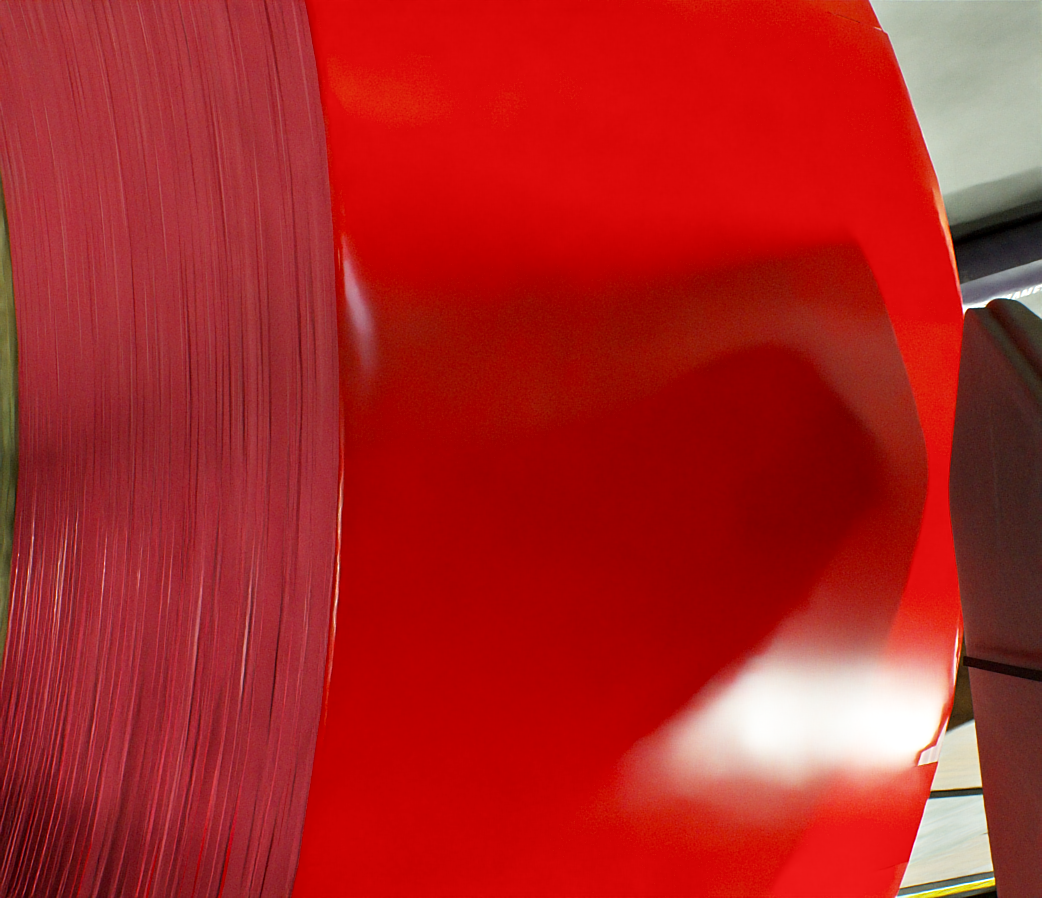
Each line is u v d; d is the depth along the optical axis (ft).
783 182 0.321
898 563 0.334
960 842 3.731
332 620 0.241
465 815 0.263
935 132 0.946
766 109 0.324
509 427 0.263
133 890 0.270
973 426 0.317
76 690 0.283
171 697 0.265
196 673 0.262
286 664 0.248
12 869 0.294
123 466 0.276
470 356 0.258
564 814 0.279
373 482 0.244
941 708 0.352
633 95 0.296
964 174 1.004
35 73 0.299
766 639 0.308
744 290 0.306
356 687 0.244
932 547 0.342
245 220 0.258
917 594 0.340
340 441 0.242
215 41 0.265
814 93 0.338
